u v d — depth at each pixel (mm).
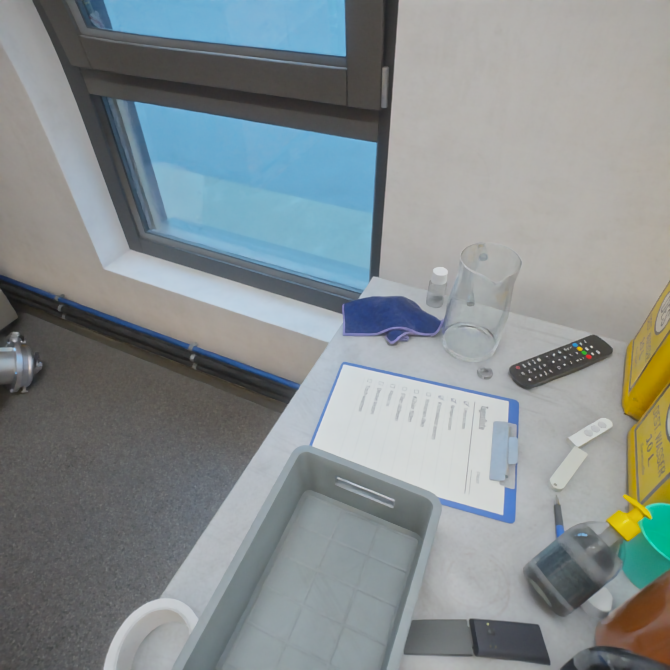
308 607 585
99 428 1813
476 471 725
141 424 1823
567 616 586
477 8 757
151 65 1233
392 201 1043
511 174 897
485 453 747
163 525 1534
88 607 1365
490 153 890
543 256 972
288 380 1648
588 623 581
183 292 1643
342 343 935
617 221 867
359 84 1029
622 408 809
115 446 1753
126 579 1416
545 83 781
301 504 681
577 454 735
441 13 782
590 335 912
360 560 625
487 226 984
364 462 739
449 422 790
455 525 669
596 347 888
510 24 752
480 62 802
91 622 1339
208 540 661
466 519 675
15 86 1341
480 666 550
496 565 629
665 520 601
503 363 889
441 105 874
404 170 985
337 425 789
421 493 578
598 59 733
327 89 1068
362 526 657
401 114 916
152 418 1842
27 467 1696
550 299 1028
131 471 1678
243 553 531
